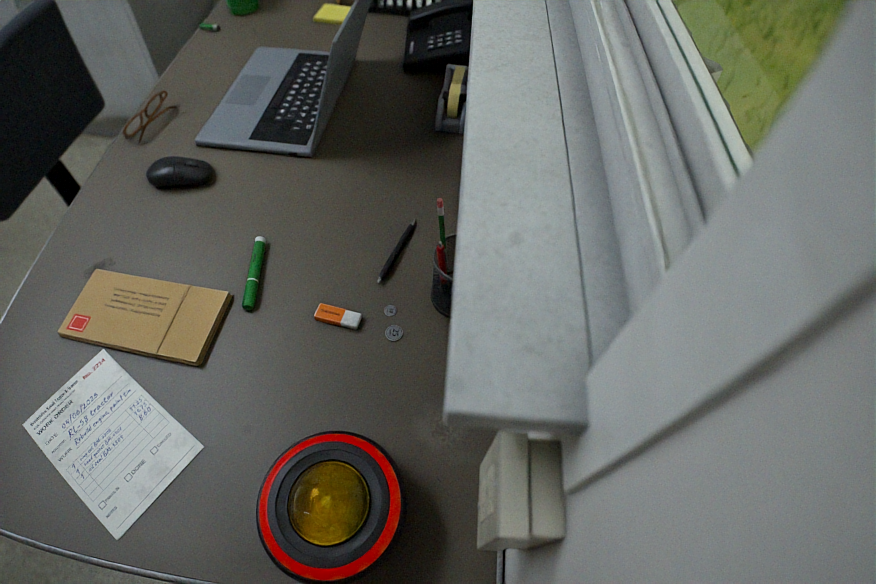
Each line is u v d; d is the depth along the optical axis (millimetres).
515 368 285
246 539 492
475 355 289
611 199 369
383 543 438
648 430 194
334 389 595
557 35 514
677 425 179
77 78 968
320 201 774
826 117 107
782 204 124
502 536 300
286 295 669
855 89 97
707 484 156
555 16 540
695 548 157
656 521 188
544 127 417
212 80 952
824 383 110
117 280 651
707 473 157
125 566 465
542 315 308
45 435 532
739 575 130
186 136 850
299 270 695
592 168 391
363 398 591
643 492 204
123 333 606
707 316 159
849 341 103
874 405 93
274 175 802
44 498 492
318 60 979
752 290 135
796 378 120
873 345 95
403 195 791
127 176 786
